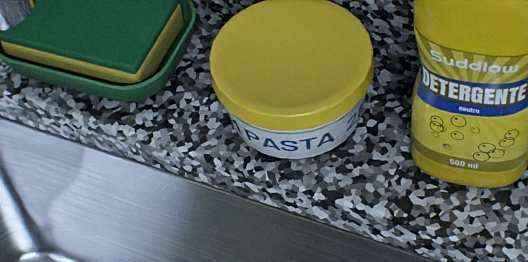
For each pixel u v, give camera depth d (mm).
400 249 600
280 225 633
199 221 670
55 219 753
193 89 645
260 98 574
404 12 605
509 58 494
